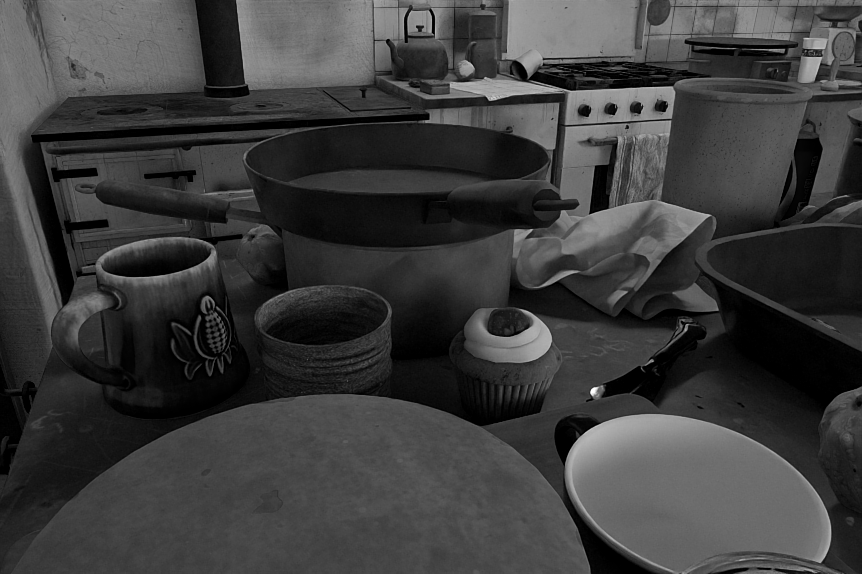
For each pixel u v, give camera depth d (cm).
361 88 207.5
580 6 250.0
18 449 41.5
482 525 19.8
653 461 31.3
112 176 168.6
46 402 46.1
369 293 41.3
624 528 30.6
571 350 53.1
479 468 22.2
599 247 62.6
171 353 43.0
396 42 239.3
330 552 18.6
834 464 35.3
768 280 59.3
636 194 223.8
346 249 47.7
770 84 73.1
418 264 47.8
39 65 192.8
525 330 41.7
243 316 58.3
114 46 211.6
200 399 44.5
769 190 68.6
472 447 23.3
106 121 173.5
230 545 18.8
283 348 35.5
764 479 28.6
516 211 28.0
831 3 293.7
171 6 212.1
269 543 18.9
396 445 23.2
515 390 41.5
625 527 30.7
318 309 42.6
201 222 181.8
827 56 278.8
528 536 19.5
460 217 36.1
